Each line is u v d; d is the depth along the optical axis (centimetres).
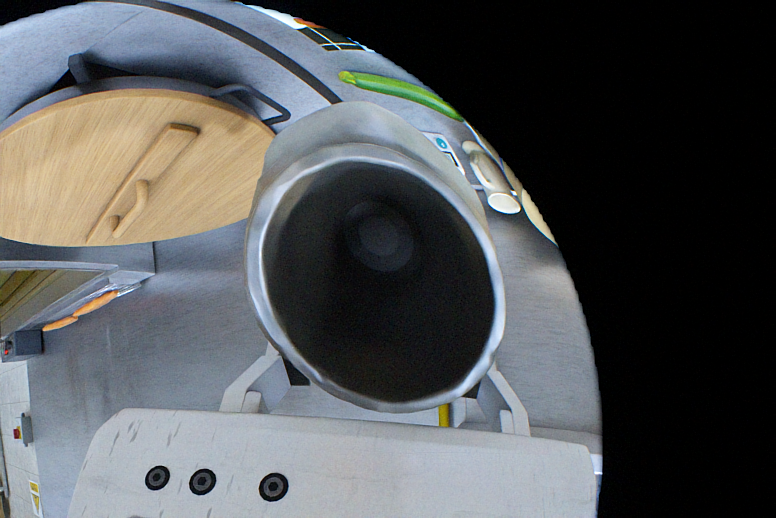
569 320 24.6
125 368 127.7
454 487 7.8
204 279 94.2
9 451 252.5
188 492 11.5
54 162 42.0
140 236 78.1
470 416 49.4
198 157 45.0
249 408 13.0
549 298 28.6
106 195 55.7
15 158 38.4
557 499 5.5
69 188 51.1
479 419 48.0
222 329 92.7
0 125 34.4
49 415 184.5
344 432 10.2
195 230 76.7
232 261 86.0
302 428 10.9
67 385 163.9
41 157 39.8
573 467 5.2
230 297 88.8
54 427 181.5
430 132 28.7
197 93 31.4
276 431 11.2
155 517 11.6
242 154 43.7
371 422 10.0
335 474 9.7
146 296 113.5
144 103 30.6
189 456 12.1
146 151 41.9
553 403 33.3
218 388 97.2
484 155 21.7
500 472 7.2
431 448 8.6
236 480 11.0
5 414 248.2
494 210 32.7
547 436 30.0
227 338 92.0
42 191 50.3
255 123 35.2
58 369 169.2
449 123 21.6
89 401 150.3
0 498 270.6
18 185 46.4
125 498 12.4
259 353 85.4
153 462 12.6
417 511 8.1
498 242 35.3
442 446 8.5
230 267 86.9
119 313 125.9
